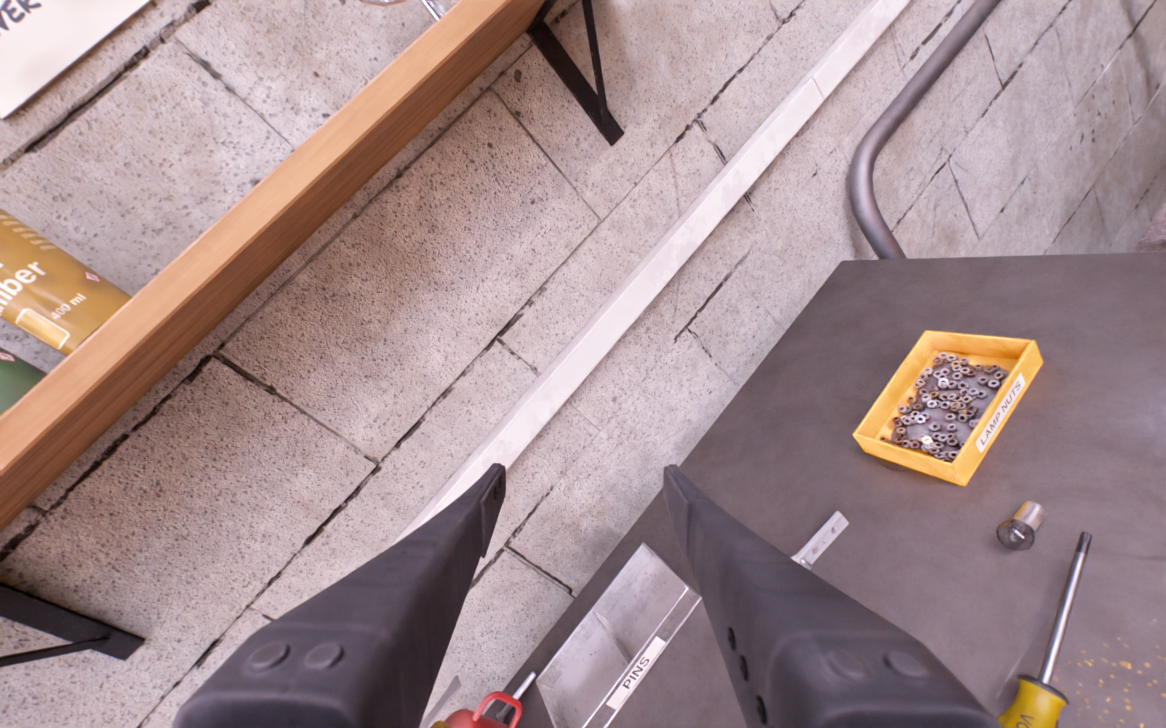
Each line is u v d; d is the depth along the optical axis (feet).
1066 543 1.216
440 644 0.286
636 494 2.538
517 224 2.032
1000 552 1.292
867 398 1.892
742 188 2.364
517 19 1.566
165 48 1.489
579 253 2.171
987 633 1.202
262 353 1.731
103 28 1.412
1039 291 1.712
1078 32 3.500
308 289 1.756
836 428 1.895
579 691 1.865
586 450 2.365
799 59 2.500
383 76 1.176
